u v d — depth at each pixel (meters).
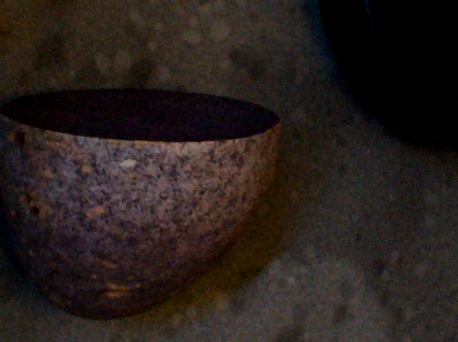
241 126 0.258
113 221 0.242
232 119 0.265
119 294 0.258
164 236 0.245
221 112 0.273
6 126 0.251
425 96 0.302
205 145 0.240
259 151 0.252
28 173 0.246
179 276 0.256
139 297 0.258
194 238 0.249
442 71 0.290
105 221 0.242
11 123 0.249
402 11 0.291
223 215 0.250
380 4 0.297
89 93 0.286
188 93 0.295
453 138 0.317
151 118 0.261
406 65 0.299
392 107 0.317
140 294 0.257
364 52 0.310
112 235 0.244
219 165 0.243
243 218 0.257
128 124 0.253
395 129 0.329
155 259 0.248
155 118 0.261
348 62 0.317
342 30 0.313
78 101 0.275
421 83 0.299
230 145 0.244
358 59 0.313
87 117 0.257
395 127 0.327
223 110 0.275
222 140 0.243
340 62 0.321
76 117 0.256
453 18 0.277
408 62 0.298
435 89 0.297
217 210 0.248
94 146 0.238
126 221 0.242
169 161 0.238
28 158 0.245
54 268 0.254
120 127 0.249
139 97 0.285
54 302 0.269
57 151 0.241
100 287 0.254
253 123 0.262
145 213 0.241
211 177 0.243
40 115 0.256
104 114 0.262
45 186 0.244
